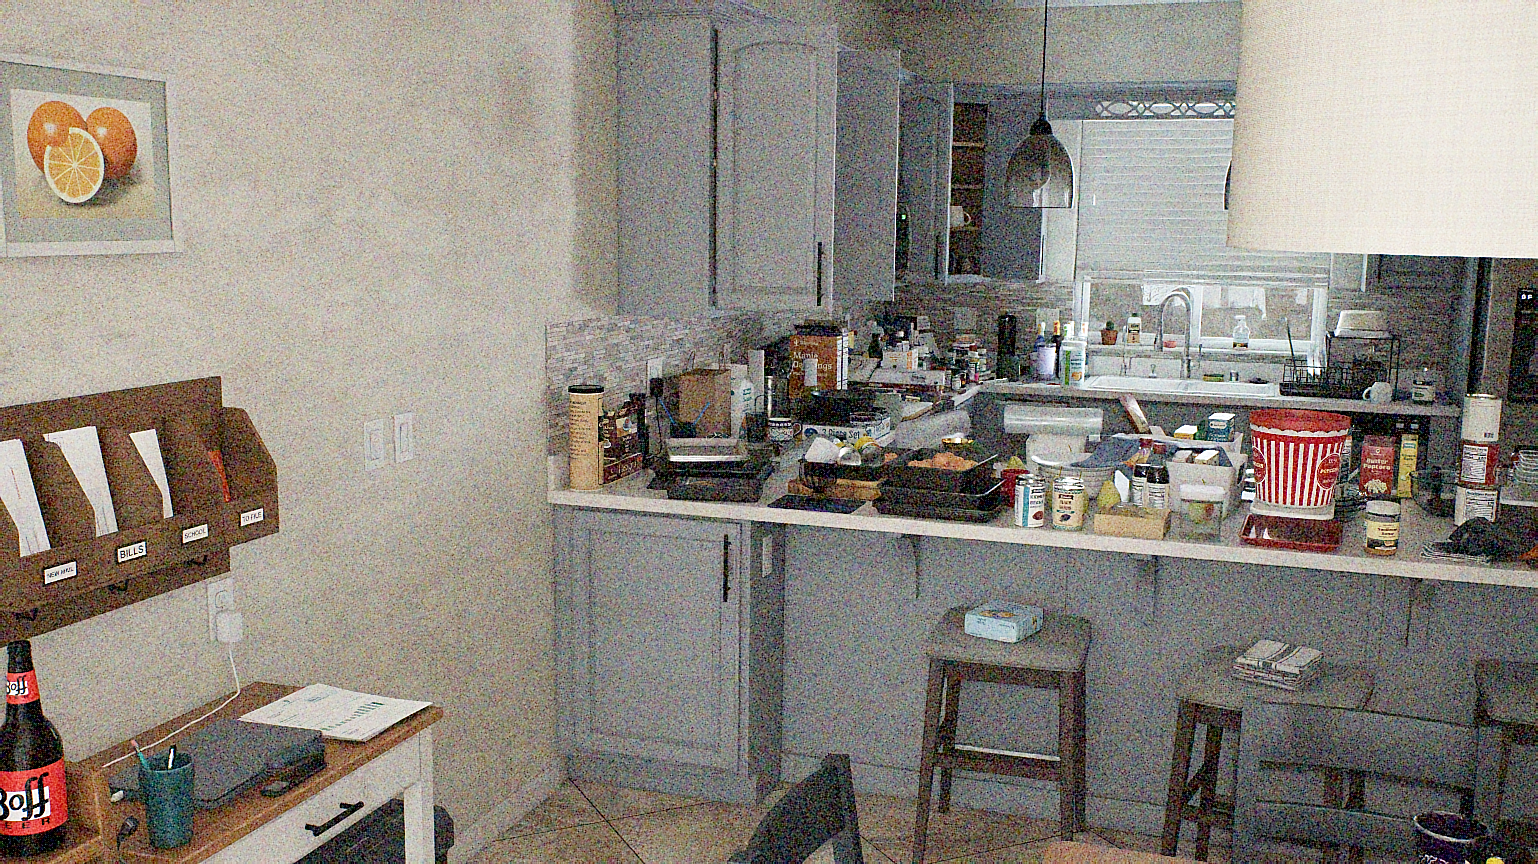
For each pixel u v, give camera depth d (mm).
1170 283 7147
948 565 4102
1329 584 3769
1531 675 3468
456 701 3714
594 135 4252
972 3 7047
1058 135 7218
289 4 2914
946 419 4544
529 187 3902
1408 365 6838
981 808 4165
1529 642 3631
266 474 2768
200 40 2681
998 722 4122
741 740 4067
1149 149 7102
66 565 2288
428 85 3407
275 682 3012
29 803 1857
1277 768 3883
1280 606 3818
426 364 3477
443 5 3446
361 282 3206
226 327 2799
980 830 4031
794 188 4271
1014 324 7332
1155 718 3972
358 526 3256
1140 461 4077
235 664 2889
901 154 6207
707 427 4806
